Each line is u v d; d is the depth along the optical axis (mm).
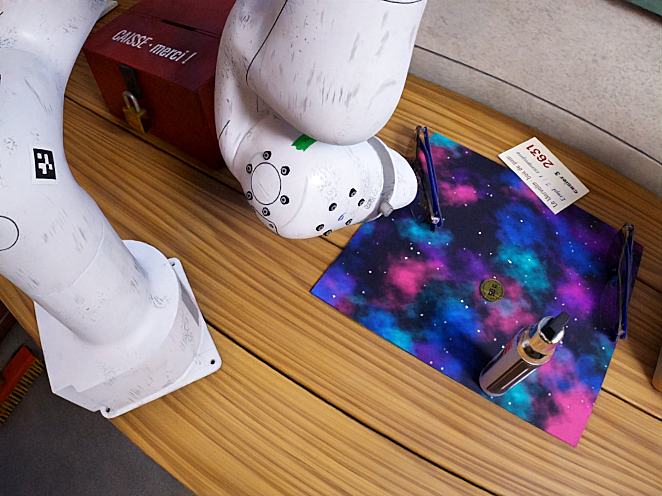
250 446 362
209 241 468
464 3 480
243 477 347
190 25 473
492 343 406
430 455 357
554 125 538
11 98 193
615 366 391
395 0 189
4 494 1041
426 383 391
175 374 376
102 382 314
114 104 547
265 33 227
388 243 462
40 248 212
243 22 239
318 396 393
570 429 359
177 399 382
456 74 571
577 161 528
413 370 397
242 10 240
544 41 458
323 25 198
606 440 353
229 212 487
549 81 494
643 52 388
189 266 453
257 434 368
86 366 319
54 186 208
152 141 546
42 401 1204
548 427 361
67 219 223
